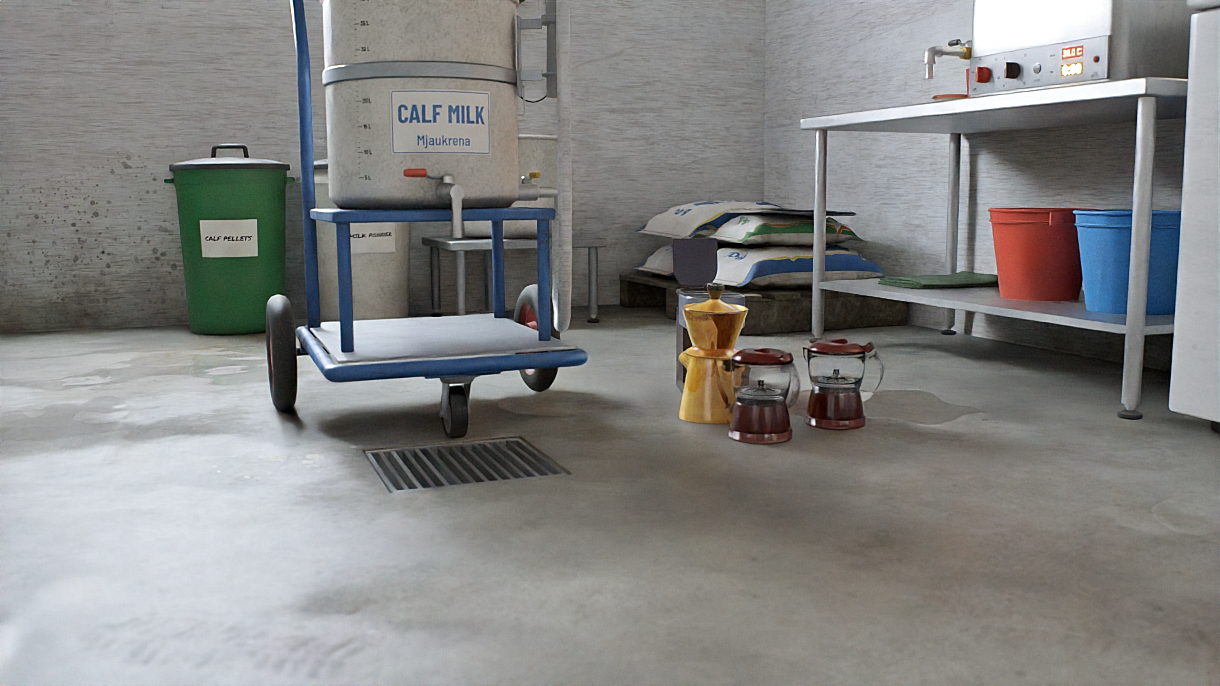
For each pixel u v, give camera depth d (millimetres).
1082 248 2349
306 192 2234
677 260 2487
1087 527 1417
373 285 3575
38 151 3509
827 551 1336
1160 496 1557
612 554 1332
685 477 1693
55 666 1005
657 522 1461
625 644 1063
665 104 4329
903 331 3459
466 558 1319
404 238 3655
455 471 1786
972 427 2036
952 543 1361
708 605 1164
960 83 3335
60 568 1276
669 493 1603
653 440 1949
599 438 1967
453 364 1865
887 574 1253
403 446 1914
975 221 3309
